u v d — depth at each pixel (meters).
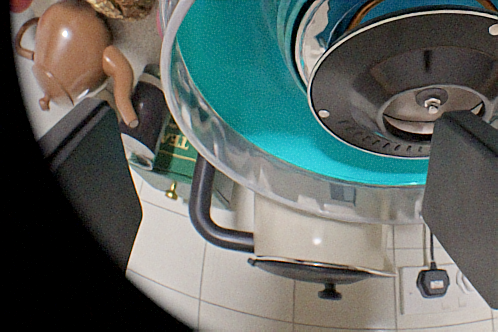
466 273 0.053
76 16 0.268
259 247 0.228
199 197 0.255
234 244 0.233
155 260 0.321
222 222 0.423
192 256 0.356
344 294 0.370
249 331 0.279
